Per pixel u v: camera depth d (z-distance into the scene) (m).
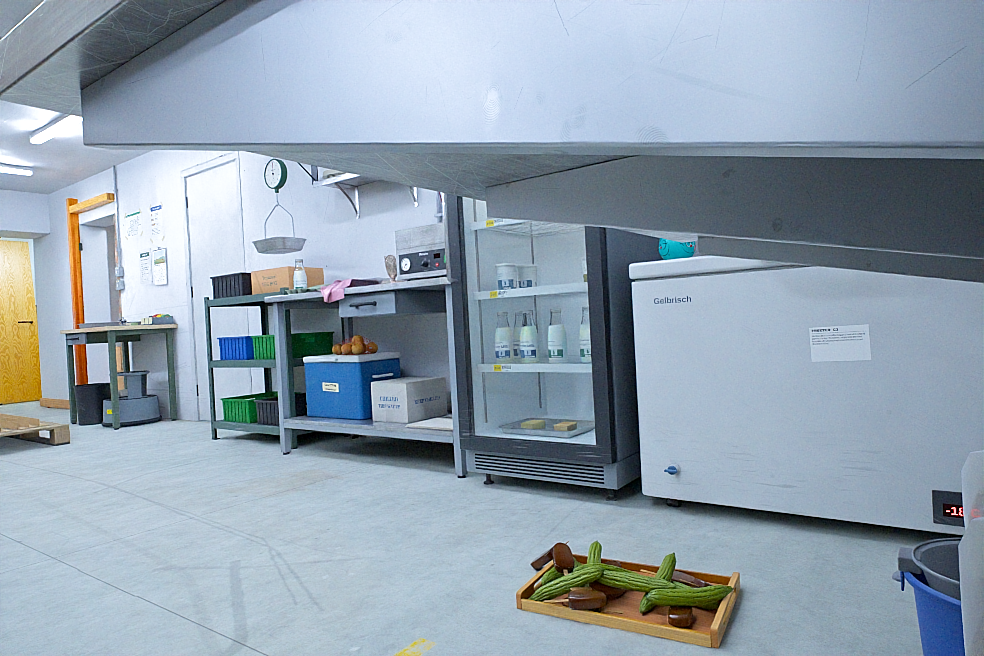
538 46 0.131
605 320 2.184
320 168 4.087
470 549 1.870
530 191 0.468
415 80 0.152
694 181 0.396
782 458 1.890
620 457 2.240
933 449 1.668
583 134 0.126
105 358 6.454
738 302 1.949
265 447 3.744
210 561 1.885
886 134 0.096
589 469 2.272
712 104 0.111
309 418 3.444
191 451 3.741
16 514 2.534
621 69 0.121
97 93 0.254
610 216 0.431
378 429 3.030
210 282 4.940
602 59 0.123
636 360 2.162
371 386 3.222
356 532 2.083
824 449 1.822
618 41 0.121
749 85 0.107
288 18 0.180
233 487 2.794
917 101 0.093
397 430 2.954
